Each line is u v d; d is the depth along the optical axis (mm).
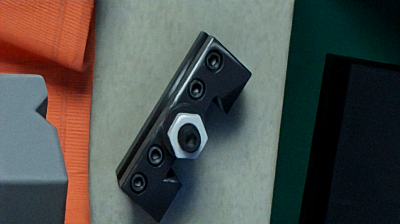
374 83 1142
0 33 506
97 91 547
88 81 536
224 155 554
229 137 553
